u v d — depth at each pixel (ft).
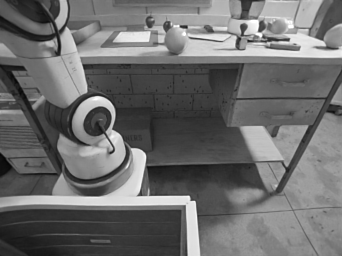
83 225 1.684
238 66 2.374
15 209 1.483
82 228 1.720
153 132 4.494
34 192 4.042
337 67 2.396
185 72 4.303
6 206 1.450
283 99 2.654
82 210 1.527
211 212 3.778
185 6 3.482
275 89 2.548
